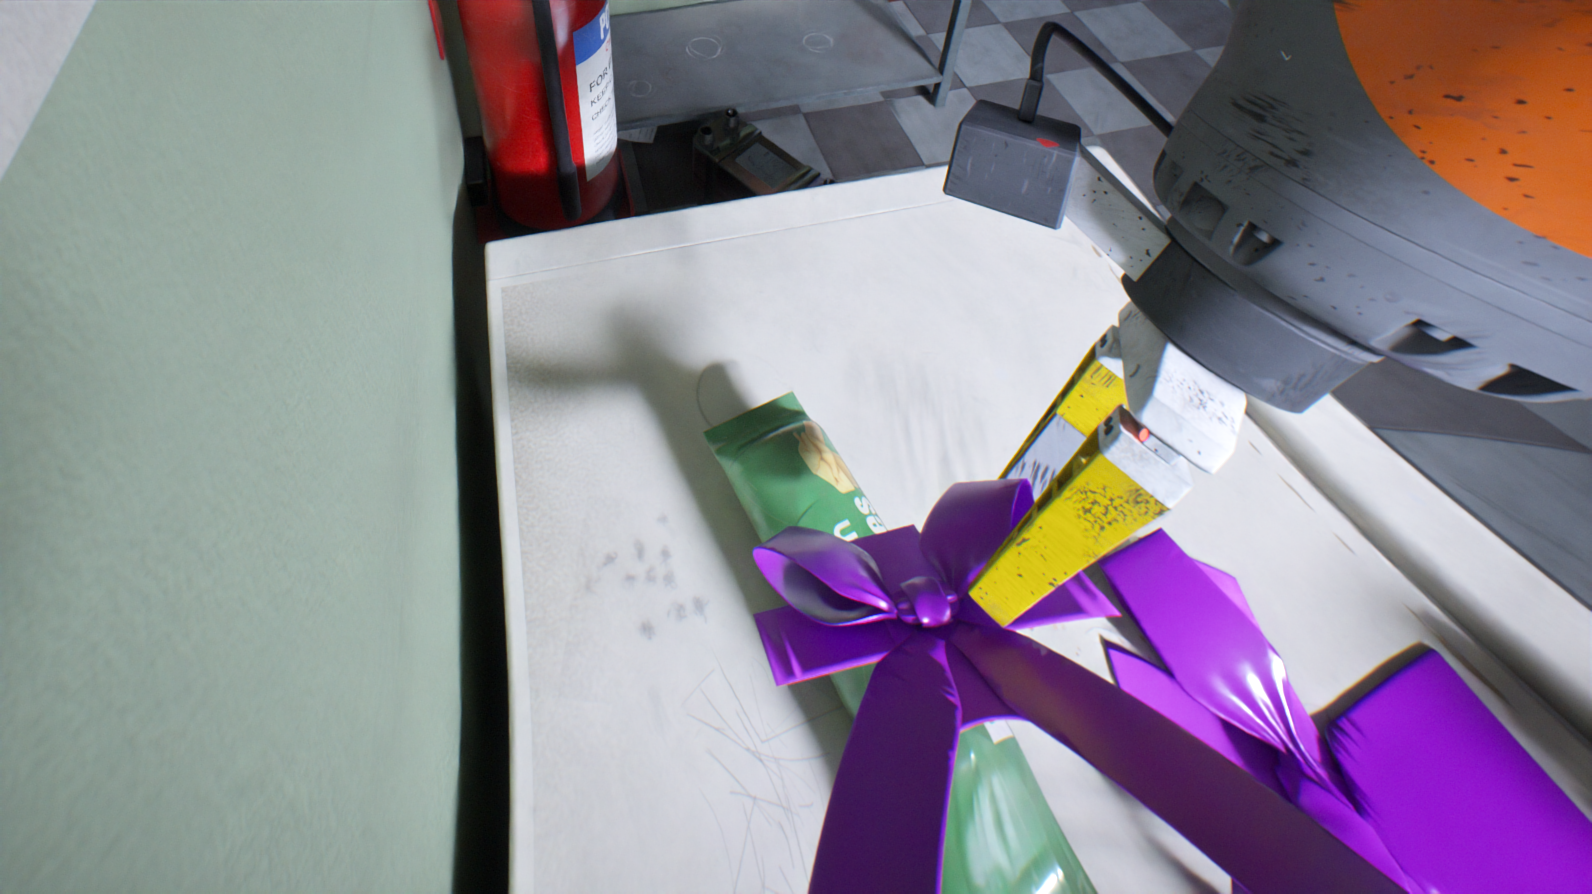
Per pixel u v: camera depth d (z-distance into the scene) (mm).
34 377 141
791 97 1859
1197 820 301
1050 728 318
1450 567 511
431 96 720
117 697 162
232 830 207
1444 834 444
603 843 414
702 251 668
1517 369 285
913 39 1994
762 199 706
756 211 697
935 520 397
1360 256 275
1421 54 264
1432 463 1352
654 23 2089
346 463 315
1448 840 443
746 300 632
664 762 429
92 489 153
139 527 167
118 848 168
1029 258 648
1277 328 301
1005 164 339
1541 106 253
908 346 596
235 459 215
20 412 137
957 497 401
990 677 332
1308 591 489
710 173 1713
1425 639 485
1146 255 334
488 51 781
